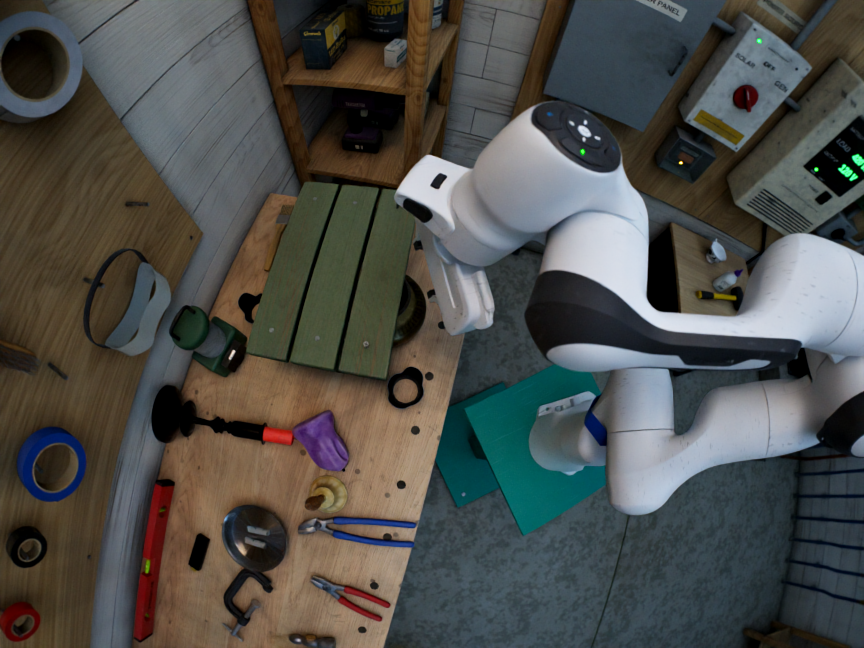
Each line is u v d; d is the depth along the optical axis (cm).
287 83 68.5
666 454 38.1
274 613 54.3
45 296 29.2
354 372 53.2
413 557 136.4
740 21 48.6
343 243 60.7
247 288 79.9
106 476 43.5
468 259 34.3
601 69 76.4
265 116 74.2
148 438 58.7
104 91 29.7
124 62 30.5
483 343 174.2
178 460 64.0
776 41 44.5
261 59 62.1
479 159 26.4
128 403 49.8
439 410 73.6
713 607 123.5
